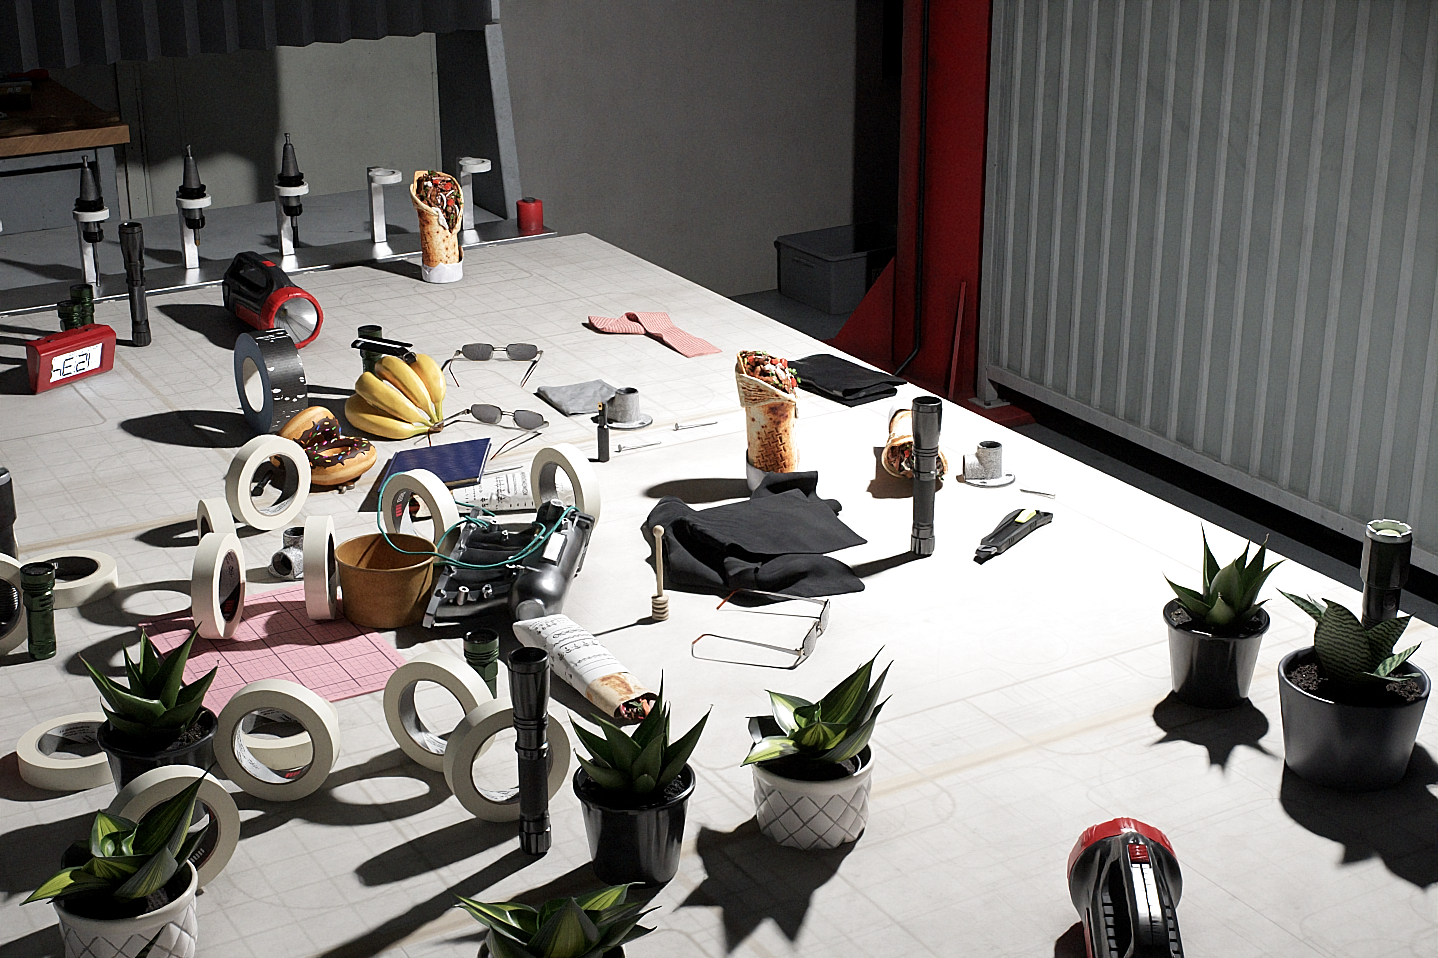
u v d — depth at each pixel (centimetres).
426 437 294.7
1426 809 198.1
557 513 245.1
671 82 616.1
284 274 333.3
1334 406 441.3
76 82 529.6
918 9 531.3
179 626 236.1
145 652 197.2
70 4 390.8
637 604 242.0
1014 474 280.5
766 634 234.4
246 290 338.8
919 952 176.3
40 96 498.8
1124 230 488.1
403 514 254.0
